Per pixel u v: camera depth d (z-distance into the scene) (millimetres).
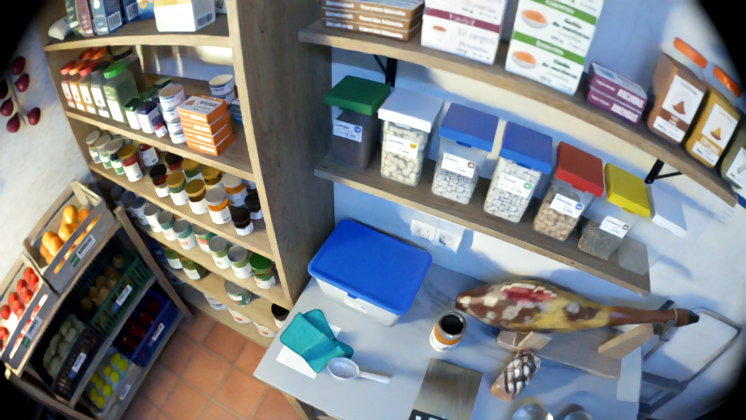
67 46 697
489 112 782
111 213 1252
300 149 874
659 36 452
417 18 572
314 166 987
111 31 630
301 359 1013
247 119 644
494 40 508
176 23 546
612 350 954
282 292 1263
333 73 874
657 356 1094
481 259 1146
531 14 445
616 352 953
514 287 919
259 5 513
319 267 1020
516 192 743
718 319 782
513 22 604
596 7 381
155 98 840
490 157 869
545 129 746
